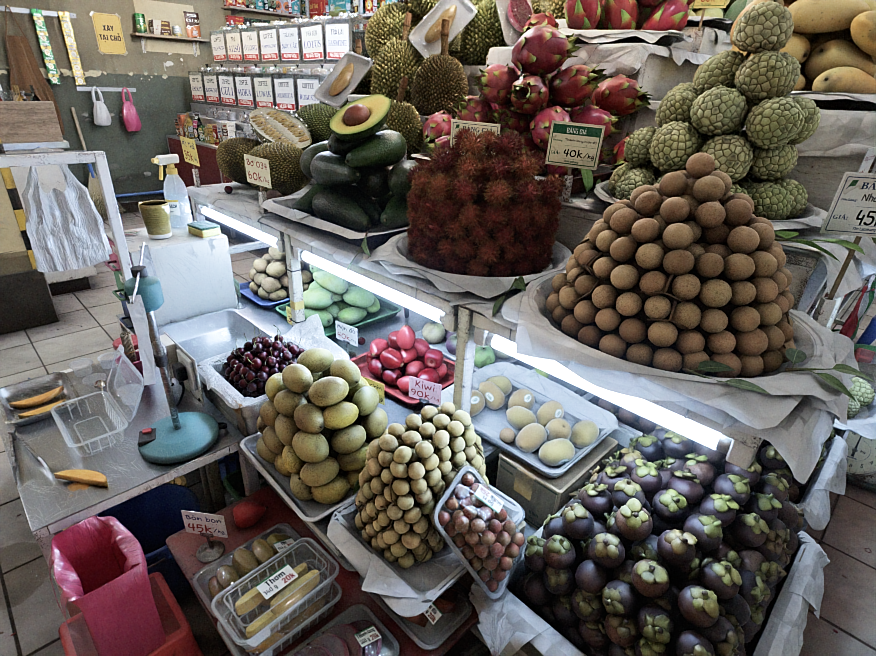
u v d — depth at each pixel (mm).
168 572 1201
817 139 1114
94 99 4289
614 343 707
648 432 1323
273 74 3526
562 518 846
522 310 804
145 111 4677
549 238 1024
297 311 1474
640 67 1356
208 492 1479
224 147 1726
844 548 1514
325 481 969
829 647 1237
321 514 958
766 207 966
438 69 1614
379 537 875
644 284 685
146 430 1107
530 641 813
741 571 793
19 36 3898
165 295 1572
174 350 1286
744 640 749
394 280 1087
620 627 741
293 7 5128
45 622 1220
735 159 939
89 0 4143
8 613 1238
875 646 1243
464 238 974
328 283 1680
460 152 1040
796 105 893
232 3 4781
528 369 1426
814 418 647
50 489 995
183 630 933
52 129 2715
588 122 1299
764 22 922
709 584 741
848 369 645
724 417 648
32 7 3923
